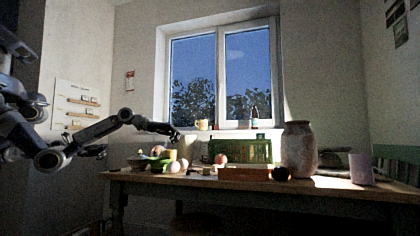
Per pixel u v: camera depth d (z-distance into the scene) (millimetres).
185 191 873
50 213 1487
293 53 1525
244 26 1829
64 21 1631
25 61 923
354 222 1043
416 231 609
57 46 1570
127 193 964
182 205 1672
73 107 1659
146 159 993
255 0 1666
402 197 600
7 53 858
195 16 1830
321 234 910
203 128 1713
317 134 1415
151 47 1946
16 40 817
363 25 1361
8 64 861
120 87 2012
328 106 1412
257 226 1473
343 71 1406
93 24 1886
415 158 791
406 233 616
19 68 1522
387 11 1075
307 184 702
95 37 1901
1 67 838
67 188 1605
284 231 1413
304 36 1513
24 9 1577
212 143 1232
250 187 738
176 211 1554
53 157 701
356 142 1337
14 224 1355
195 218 1116
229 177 794
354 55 1396
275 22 1735
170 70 2084
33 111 1003
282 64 1577
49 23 1524
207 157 1296
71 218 1630
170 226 1009
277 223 1433
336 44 1439
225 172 801
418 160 773
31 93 1016
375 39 1209
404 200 598
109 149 1971
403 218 621
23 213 1342
